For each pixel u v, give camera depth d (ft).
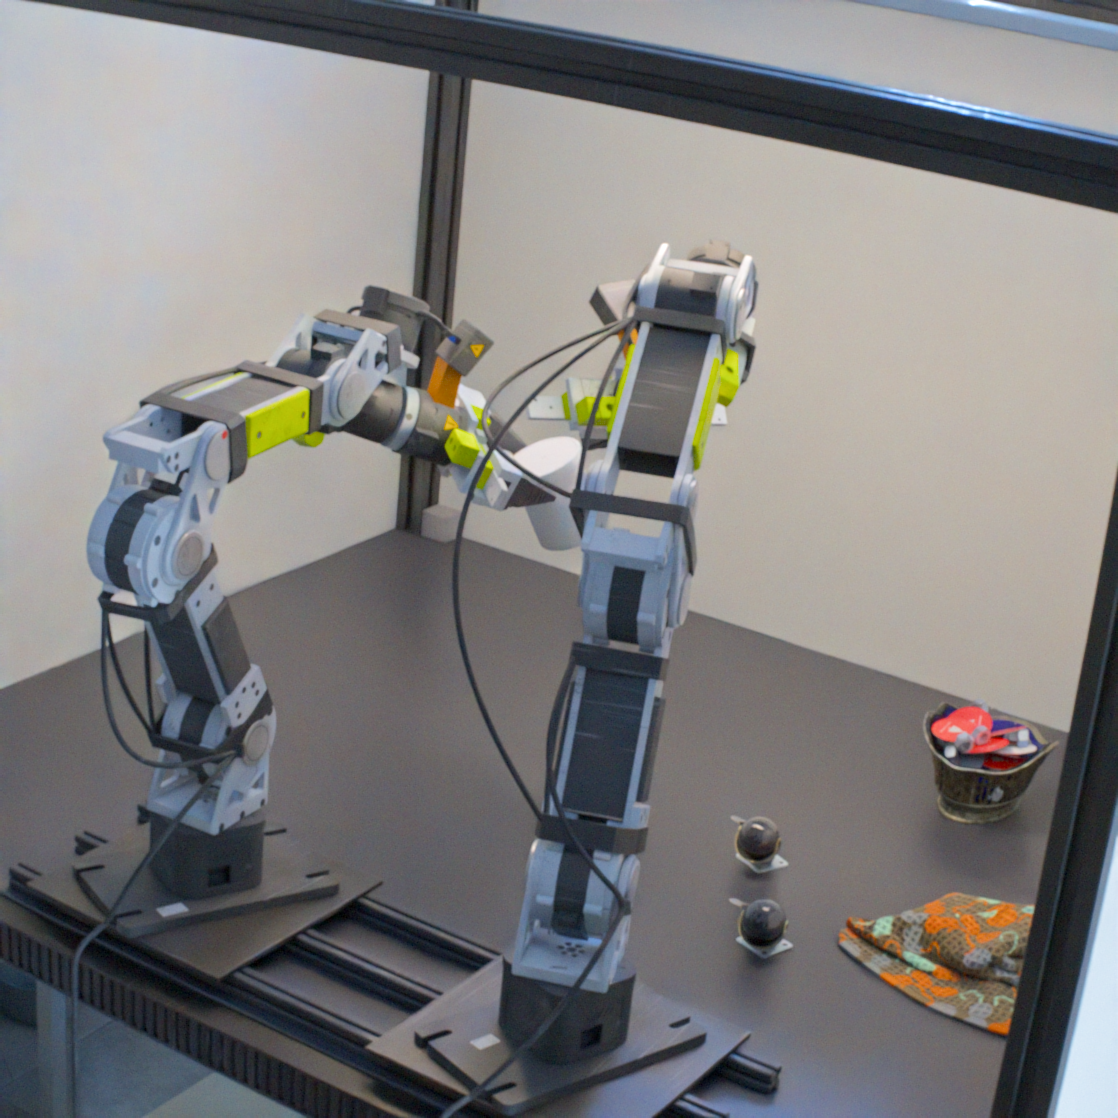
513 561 9.497
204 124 7.986
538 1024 5.831
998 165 4.325
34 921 6.480
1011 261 8.016
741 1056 6.051
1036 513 8.219
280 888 6.551
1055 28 5.683
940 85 7.985
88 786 7.275
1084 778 4.581
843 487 8.637
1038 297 7.995
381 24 5.038
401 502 9.679
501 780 7.601
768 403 8.723
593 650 5.865
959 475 8.353
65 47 7.288
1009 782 7.519
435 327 9.346
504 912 6.782
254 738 6.394
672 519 5.634
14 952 6.478
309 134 8.506
